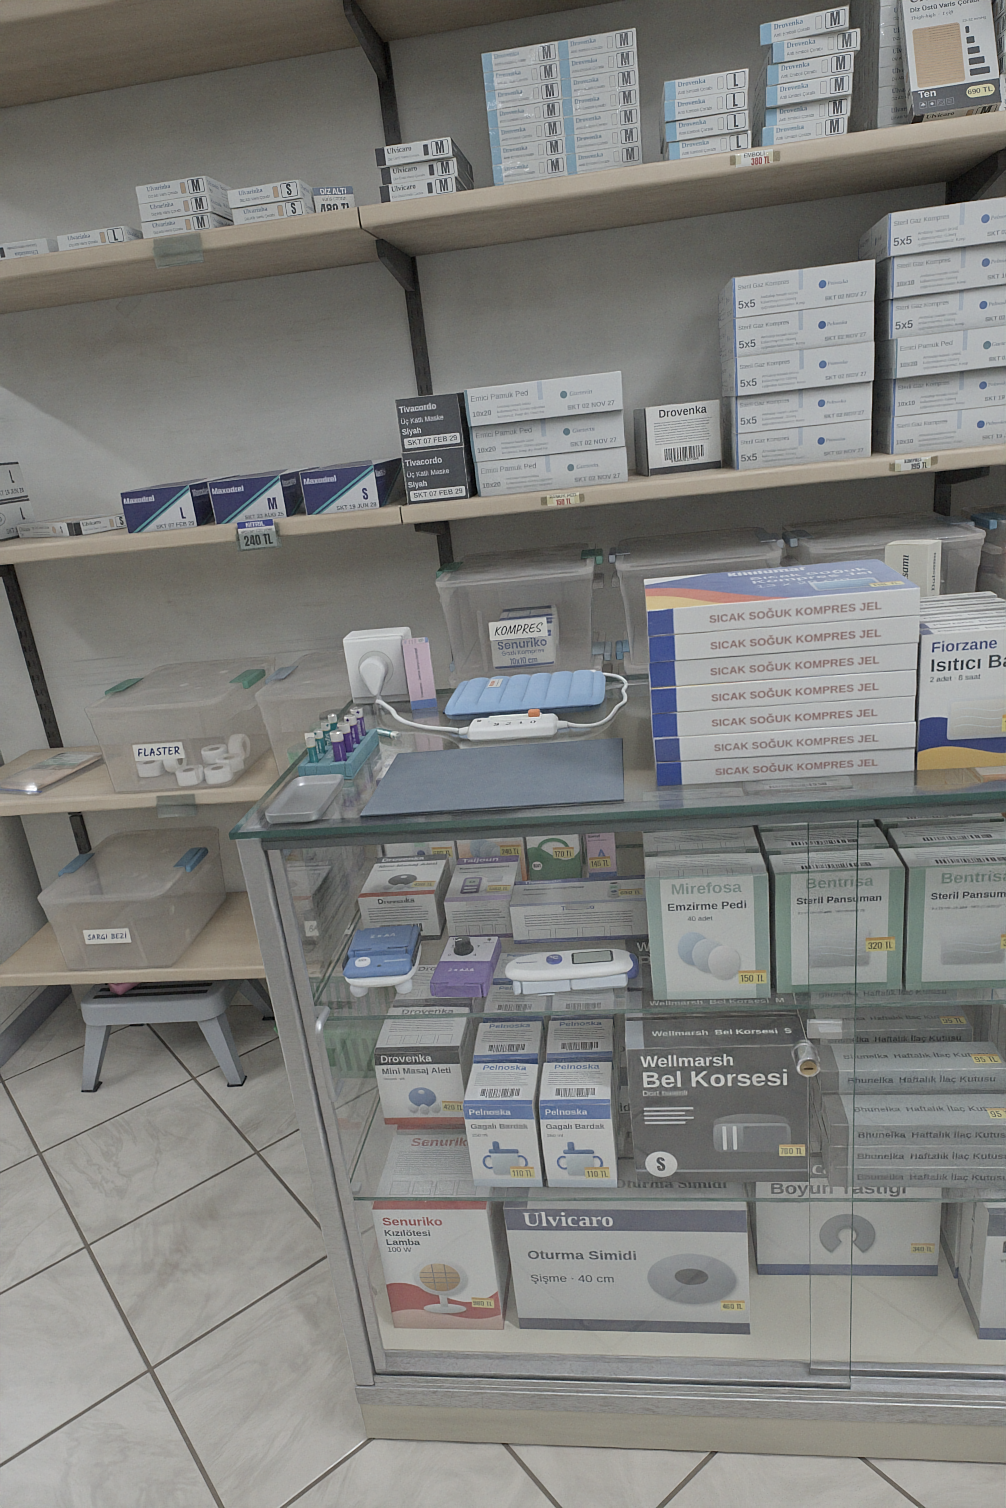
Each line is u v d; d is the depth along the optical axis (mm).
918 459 1458
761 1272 1349
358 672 1396
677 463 1586
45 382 1905
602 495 1529
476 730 1197
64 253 1496
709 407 1561
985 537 1806
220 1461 1311
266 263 1641
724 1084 1142
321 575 1975
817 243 1674
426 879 1300
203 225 1474
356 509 1591
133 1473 1308
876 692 943
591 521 1877
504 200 1403
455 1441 1302
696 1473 1231
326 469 1576
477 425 1527
